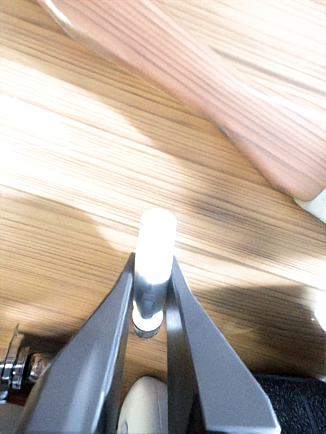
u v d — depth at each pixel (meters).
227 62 0.088
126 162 0.117
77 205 0.131
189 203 0.125
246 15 0.088
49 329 0.183
